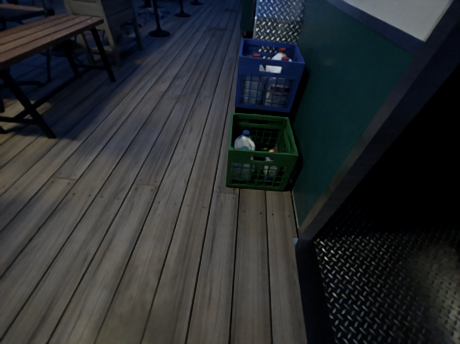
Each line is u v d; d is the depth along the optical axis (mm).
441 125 1708
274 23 1287
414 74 408
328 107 790
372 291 825
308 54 1106
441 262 930
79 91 1720
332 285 829
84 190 1051
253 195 1111
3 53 1036
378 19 540
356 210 1093
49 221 924
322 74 883
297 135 1150
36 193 1024
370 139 520
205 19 3868
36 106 1332
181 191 1092
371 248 951
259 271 845
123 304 733
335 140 707
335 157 694
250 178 1150
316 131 883
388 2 512
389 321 759
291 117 1320
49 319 689
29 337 655
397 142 1558
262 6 1274
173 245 891
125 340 667
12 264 794
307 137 986
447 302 818
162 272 816
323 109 834
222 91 1914
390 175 1301
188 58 2426
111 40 1933
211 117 1601
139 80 1941
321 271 863
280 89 1105
